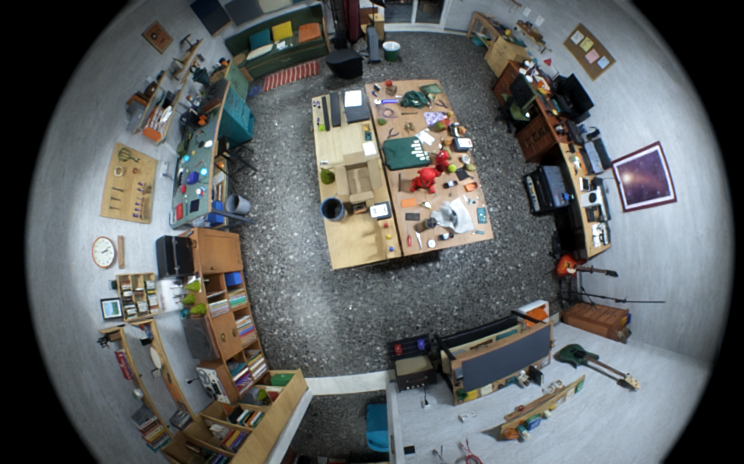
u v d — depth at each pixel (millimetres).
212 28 1070
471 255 2265
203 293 1397
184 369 1130
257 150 2311
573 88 1157
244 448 775
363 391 2199
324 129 1528
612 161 1225
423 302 2245
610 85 704
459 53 2398
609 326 1250
